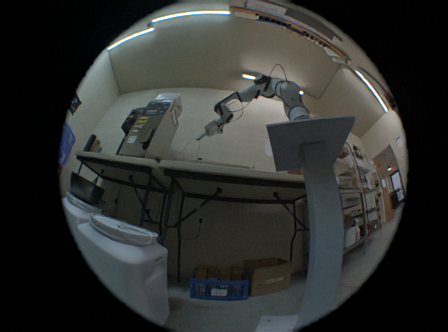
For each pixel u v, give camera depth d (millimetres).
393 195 1940
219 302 497
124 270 162
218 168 685
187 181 870
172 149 1407
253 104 2053
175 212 1105
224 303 488
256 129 1761
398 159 1097
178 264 798
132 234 273
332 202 303
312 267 253
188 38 1150
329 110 2197
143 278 204
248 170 708
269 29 996
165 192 1012
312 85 1781
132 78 1584
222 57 1541
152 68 1532
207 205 1194
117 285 119
